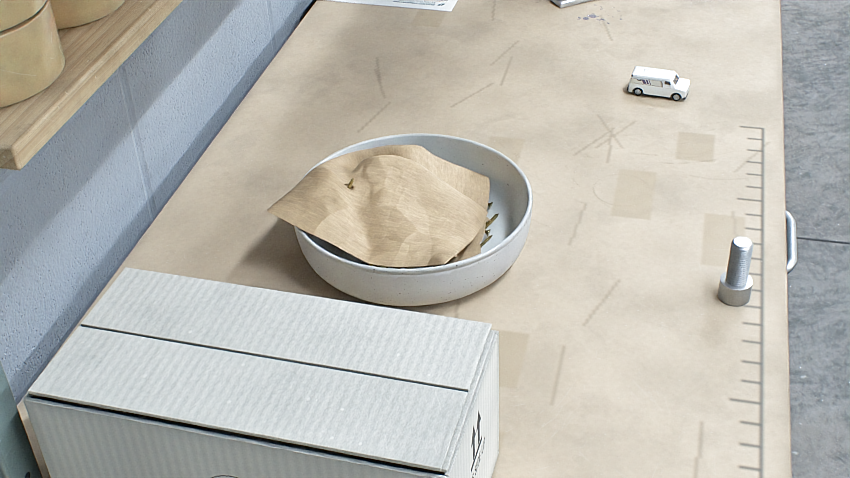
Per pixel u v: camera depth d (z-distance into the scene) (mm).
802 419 2092
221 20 1400
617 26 1530
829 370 2193
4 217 992
